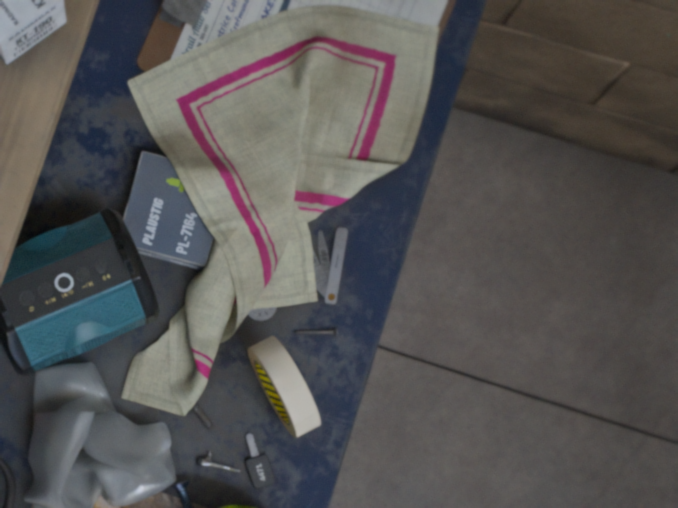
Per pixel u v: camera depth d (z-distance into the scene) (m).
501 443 2.496
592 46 2.153
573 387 2.510
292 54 1.698
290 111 1.680
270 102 1.693
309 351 1.656
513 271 2.541
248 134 1.683
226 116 1.694
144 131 1.696
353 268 1.670
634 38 2.085
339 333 1.659
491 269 2.541
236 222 1.644
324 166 1.675
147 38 1.709
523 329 2.525
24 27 1.141
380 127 1.689
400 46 1.703
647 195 2.559
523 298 2.533
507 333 2.524
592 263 2.542
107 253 1.518
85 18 1.195
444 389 2.511
